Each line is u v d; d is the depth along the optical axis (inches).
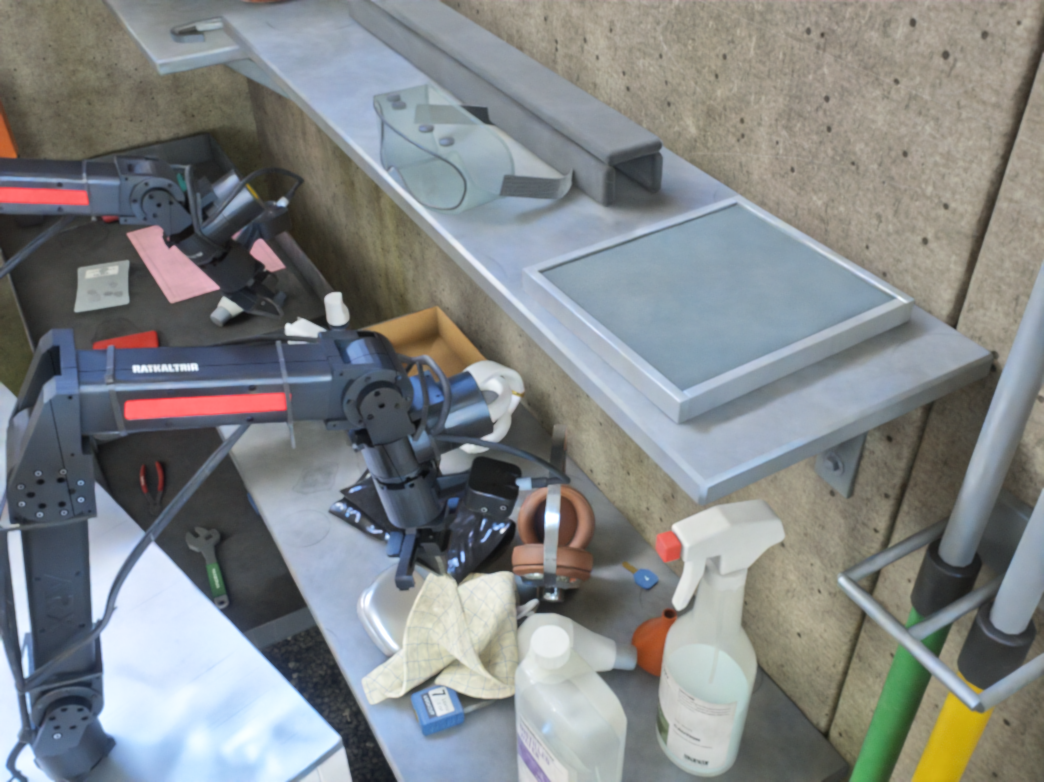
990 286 25.06
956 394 27.20
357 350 32.36
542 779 33.59
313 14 46.35
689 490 22.48
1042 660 23.62
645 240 28.82
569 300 26.29
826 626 36.18
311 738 38.54
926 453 28.92
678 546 30.36
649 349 24.70
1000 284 24.78
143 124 82.91
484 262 29.16
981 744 30.94
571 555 41.86
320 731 38.78
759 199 31.73
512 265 29.02
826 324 25.47
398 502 35.35
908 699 29.52
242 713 39.43
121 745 38.39
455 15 40.25
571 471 50.24
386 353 32.49
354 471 50.39
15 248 74.05
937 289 26.59
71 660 33.87
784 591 37.85
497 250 29.68
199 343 64.48
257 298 49.83
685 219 29.64
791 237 28.98
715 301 26.33
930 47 24.32
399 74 40.52
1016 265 24.20
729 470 22.24
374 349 32.41
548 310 27.06
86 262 72.41
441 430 33.44
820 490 33.87
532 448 51.61
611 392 24.45
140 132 83.14
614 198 32.14
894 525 31.56
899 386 24.48
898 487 30.68
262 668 41.07
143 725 39.06
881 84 25.99
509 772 37.51
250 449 51.76
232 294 50.85
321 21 45.58
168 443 94.99
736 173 32.30
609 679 40.66
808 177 29.47
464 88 37.44
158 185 44.90
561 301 26.29
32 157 79.92
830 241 29.54
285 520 47.78
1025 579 23.28
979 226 24.98
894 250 27.46
